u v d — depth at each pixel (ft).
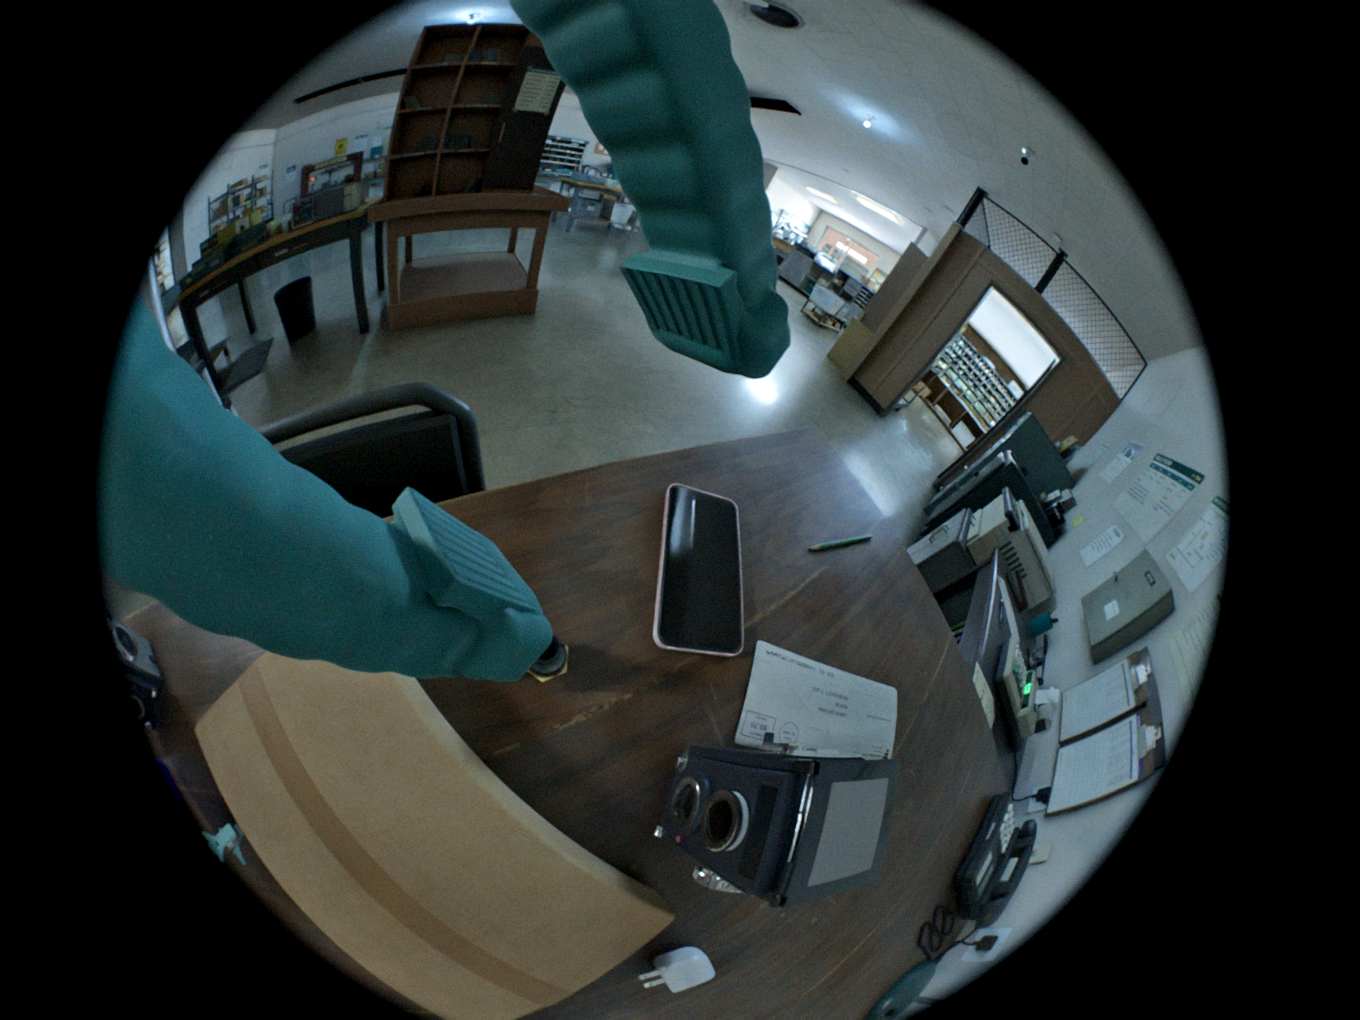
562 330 6.096
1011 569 2.884
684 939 0.315
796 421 7.154
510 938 0.174
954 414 16.104
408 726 0.392
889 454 8.577
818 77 2.999
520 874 0.294
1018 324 9.814
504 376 4.789
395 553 0.189
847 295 18.477
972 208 4.175
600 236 12.333
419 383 0.757
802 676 0.884
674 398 5.906
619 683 0.734
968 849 0.486
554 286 7.325
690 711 0.745
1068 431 4.323
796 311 15.114
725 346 0.299
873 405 10.318
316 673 0.346
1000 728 1.174
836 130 6.274
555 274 7.868
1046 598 2.343
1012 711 1.187
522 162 3.488
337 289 4.752
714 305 0.248
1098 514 2.171
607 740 0.642
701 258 0.236
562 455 4.306
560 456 4.286
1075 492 3.378
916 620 1.229
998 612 1.939
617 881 0.357
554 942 0.196
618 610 0.842
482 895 0.232
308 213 1.533
